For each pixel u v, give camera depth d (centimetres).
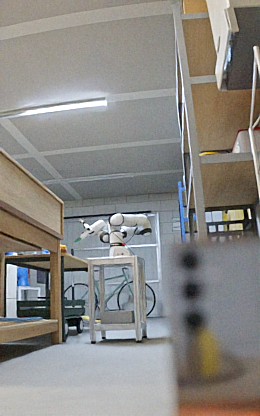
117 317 281.9
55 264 289.5
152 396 113.0
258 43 120.8
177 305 19.1
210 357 18.2
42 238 260.6
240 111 192.1
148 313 614.9
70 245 716.6
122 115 407.8
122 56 304.2
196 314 18.7
